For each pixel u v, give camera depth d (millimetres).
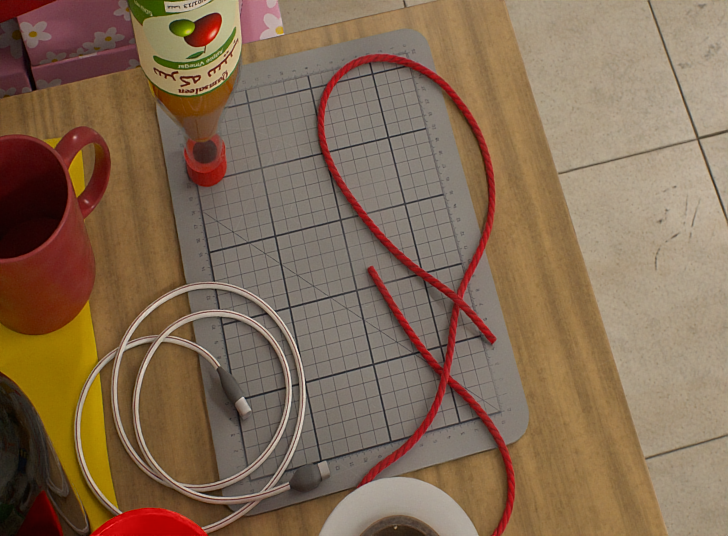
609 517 840
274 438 846
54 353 869
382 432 855
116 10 1046
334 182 929
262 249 905
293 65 967
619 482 849
